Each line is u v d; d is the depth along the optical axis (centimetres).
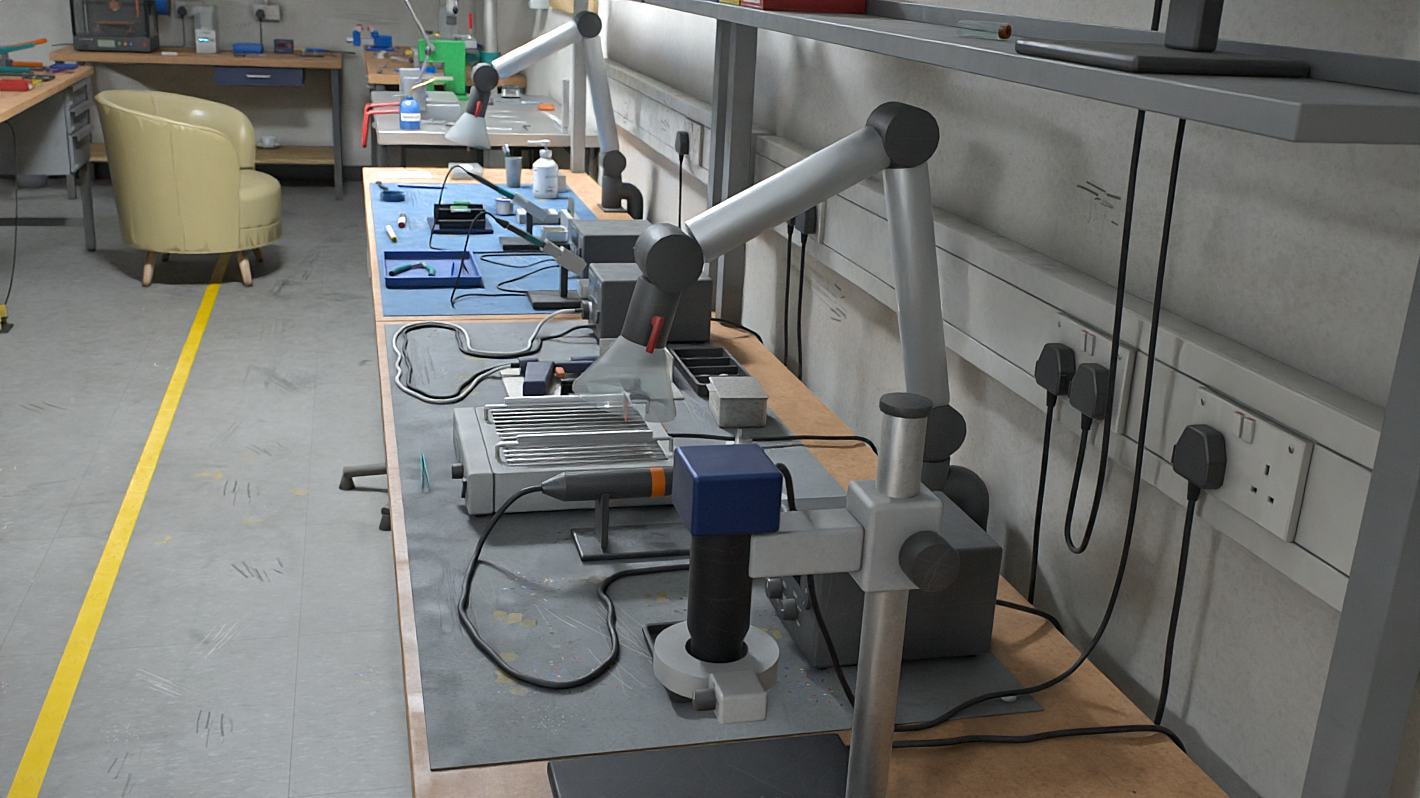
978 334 163.7
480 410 182.3
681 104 306.4
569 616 139.9
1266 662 120.7
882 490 96.9
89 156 617.3
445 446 185.5
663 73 344.5
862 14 175.5
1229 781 126.4
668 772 112.0
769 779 111.7
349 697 272.5
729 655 96.8
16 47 561.2
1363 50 106.8
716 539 93.3
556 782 109.9
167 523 348.2
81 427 411.8
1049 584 158.5
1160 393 126.9
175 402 437.6
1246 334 122.0
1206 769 129.9
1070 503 138.4
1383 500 90.7
